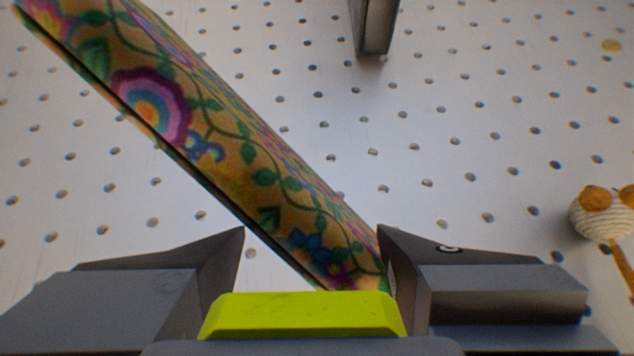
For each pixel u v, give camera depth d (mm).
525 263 97
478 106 458
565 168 399
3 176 398
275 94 458
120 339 69
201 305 96
